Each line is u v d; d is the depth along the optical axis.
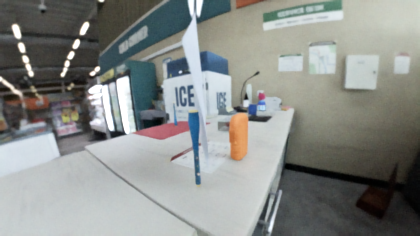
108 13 3.892
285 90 1.720
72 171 0.338
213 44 2.123
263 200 0.223
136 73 2.690
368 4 0.886
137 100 2.818
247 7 1.645
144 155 0.435
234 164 0.346
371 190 1.178
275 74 1.736
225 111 1.289
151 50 3.013
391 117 1.056
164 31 2.596
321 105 1.506
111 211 0.204
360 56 1.060
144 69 2.818
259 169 0.313
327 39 1.254
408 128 0.961
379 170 1.228
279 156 0.374
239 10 1.720
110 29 4.036
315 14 1.231
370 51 1.029
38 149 1.518
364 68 1.070
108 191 0.256
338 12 1.086
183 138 0.598
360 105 1.237
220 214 0.197
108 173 0.327
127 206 0.217
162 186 0.272
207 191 0.251
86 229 0.166
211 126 0.806
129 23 3.334
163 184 0.279
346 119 1.367
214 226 0.177
